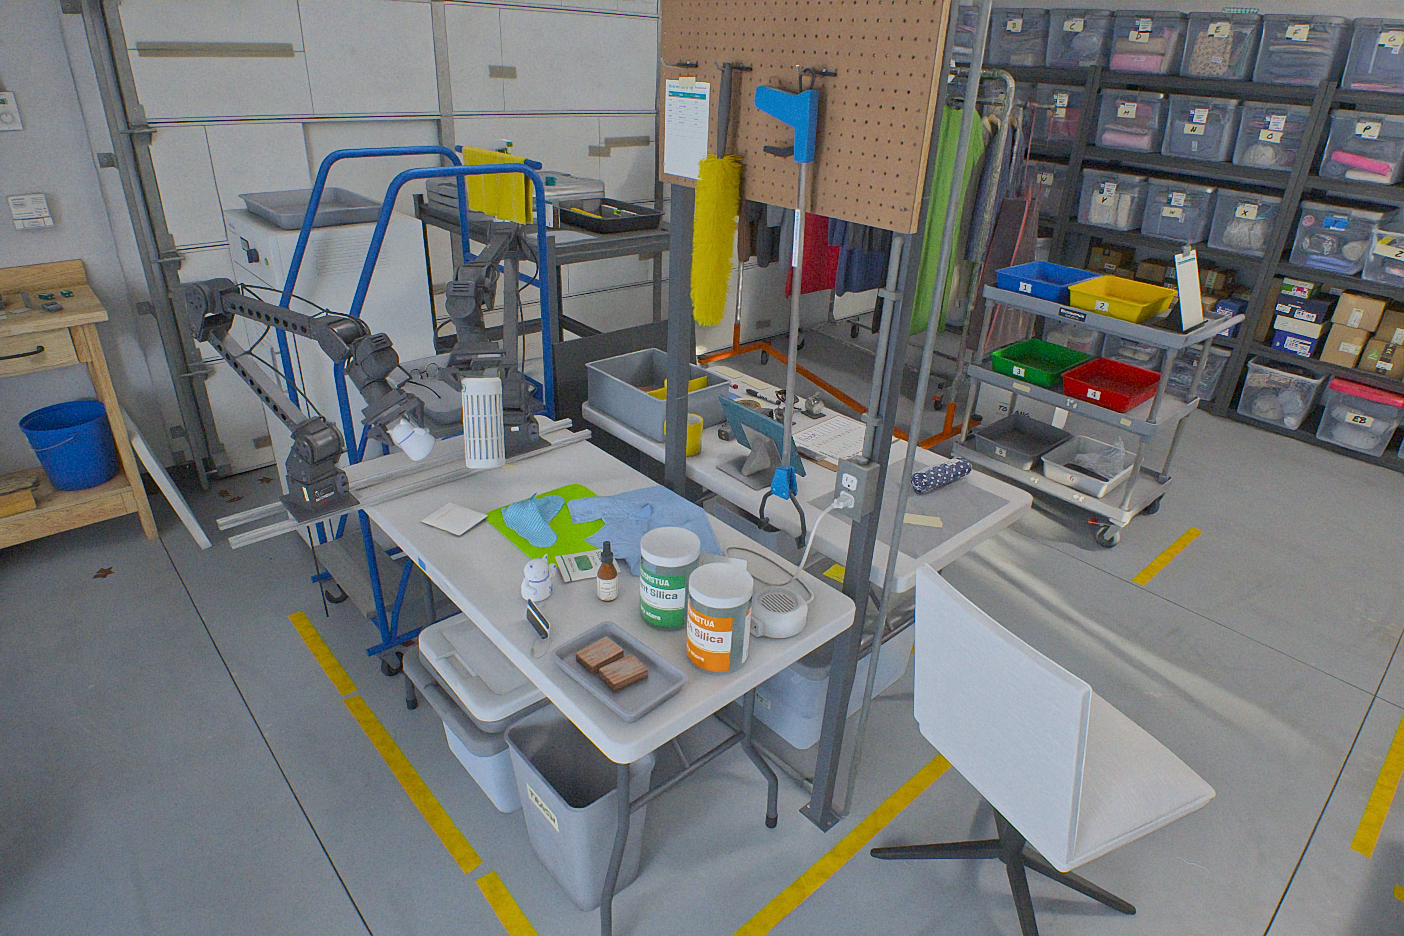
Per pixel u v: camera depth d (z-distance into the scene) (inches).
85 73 104.77
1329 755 90.51
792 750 88.36
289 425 69.07
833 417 97.60
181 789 78.97
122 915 66.81
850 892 73.17
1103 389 124.05
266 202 102.16
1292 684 101.48
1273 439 174.10
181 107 112.12
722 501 108.95
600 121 159.42
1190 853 78.14
